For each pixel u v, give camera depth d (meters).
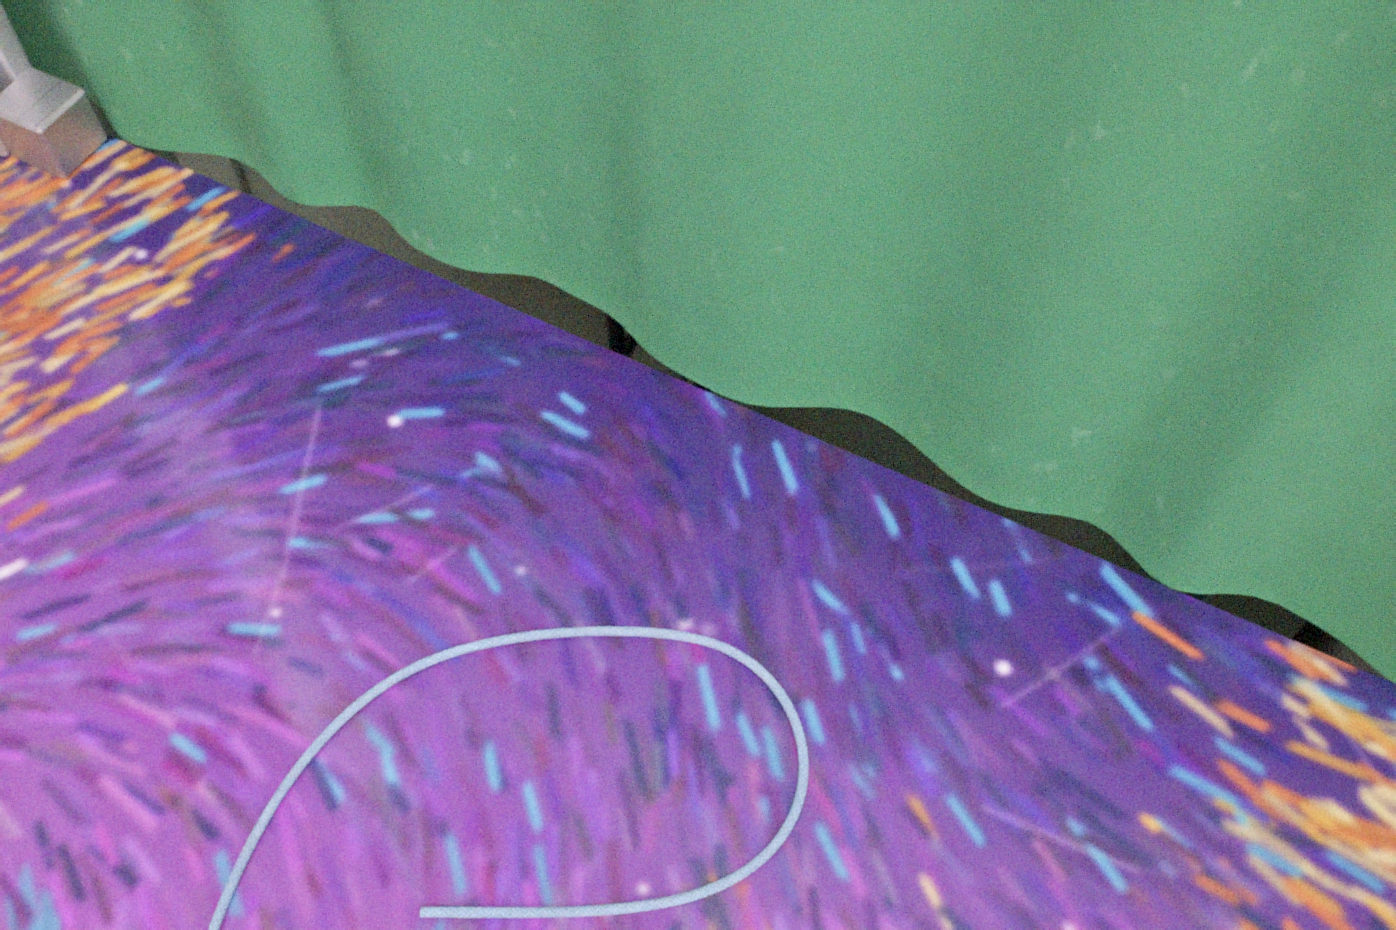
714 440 0.460
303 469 0.454
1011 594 0.427
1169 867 0.380
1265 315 0.334
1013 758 0.398
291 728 0.404
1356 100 0.281
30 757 0.399
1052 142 0.327
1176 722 0.404
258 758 0.398
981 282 0.379
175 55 0.494
